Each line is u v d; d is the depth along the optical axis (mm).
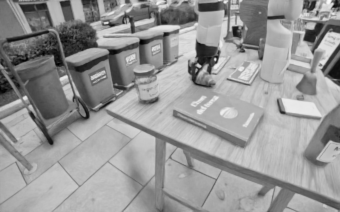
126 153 1323
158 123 443
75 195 993
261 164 311
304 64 750
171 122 443
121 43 1859
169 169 1180
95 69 1633
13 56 2258
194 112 440
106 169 1191
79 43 3262
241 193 970
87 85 1621
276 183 285
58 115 1441
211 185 1046
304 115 412
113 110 506
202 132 405
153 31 2373
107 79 1812
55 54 2849
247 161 322
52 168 1180
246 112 425
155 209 929
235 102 466
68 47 3053
